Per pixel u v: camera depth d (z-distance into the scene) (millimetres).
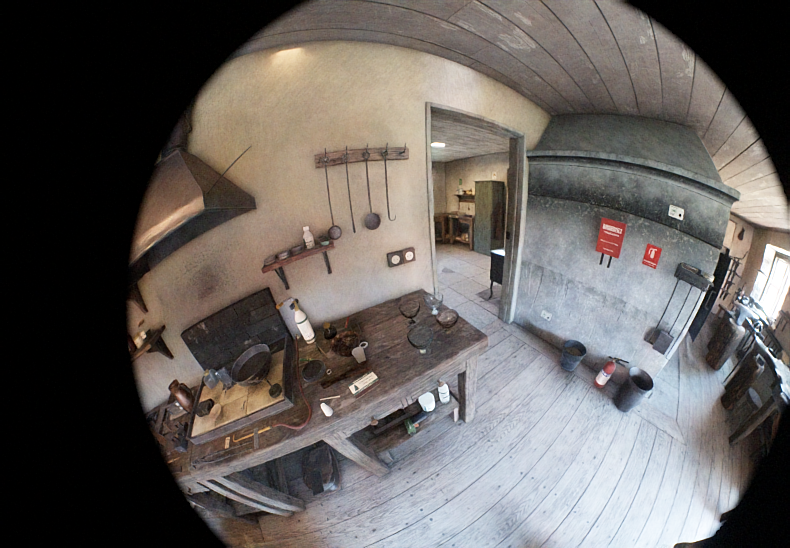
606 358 1520
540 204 1578
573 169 1205
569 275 1613
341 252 883
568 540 492
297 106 384
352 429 596
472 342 862
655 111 563
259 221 529
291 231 663
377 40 349
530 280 1990
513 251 1913
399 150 811
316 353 759
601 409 1271
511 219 1784
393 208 970
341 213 800
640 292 1129
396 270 1147
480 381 1646
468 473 976
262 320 649
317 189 667
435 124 1879
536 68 646
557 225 1533
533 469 964
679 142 554
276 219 587
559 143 1282
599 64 406
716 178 389
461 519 708
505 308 2275
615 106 798
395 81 585
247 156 349
